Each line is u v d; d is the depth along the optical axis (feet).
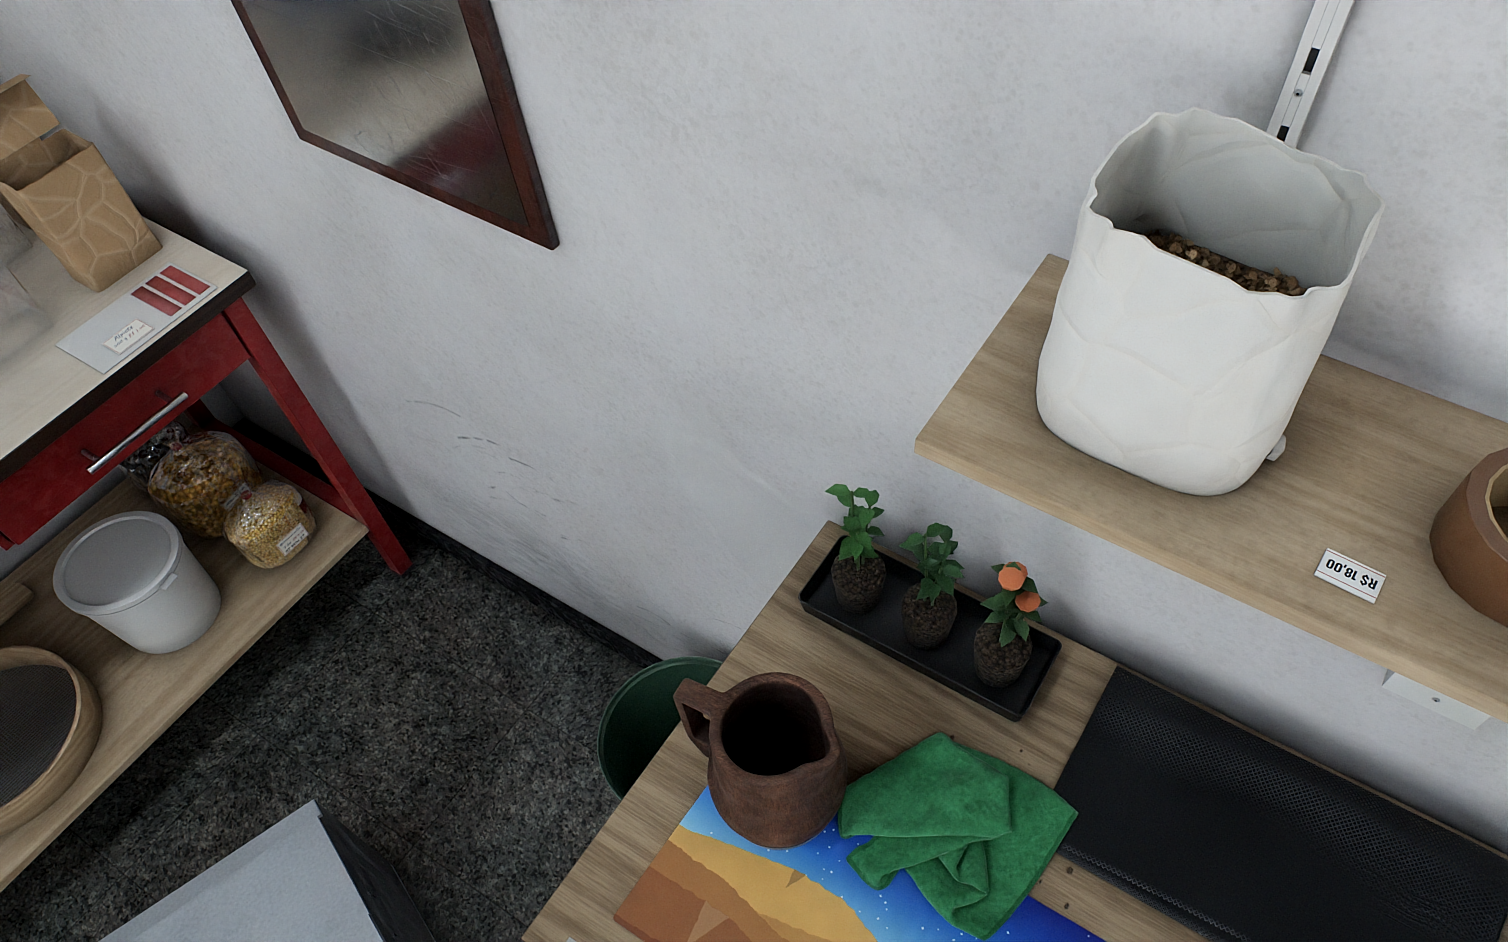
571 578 6.588
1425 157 1.989
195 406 7.355
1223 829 3.369
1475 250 2.064
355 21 3.442
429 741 6.762
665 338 3.926
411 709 6.894
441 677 7.020
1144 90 2.195
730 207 3.182
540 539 6.367
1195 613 3.394
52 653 6.222
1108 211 2.070
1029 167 2.491
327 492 7.118
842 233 3.000
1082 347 1.961
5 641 6.521
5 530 4.847
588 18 2.926
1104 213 2.063
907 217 2.819
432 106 3.557
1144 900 3.251
